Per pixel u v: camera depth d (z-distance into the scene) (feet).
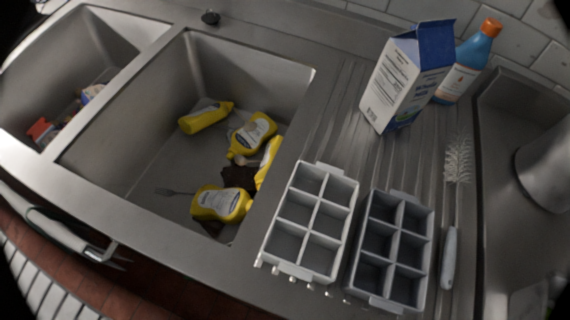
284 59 2.315
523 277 1.427
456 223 1.582
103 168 2.002
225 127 2.818
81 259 3.791
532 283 1.407
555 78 1.907
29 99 2.358
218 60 2.598
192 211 2.186
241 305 3.758
